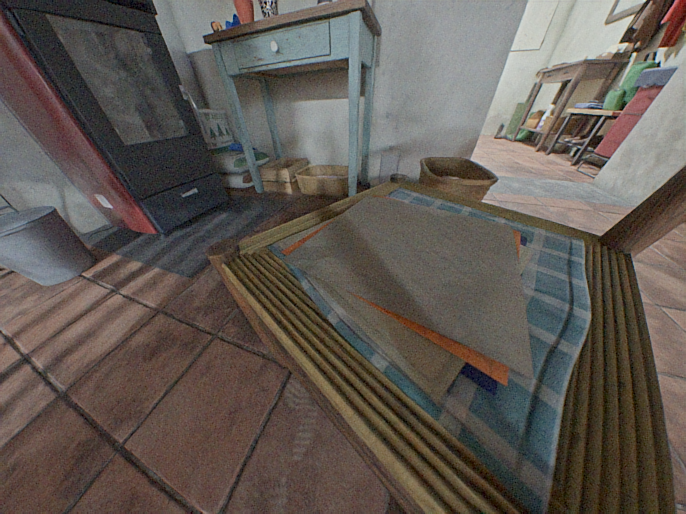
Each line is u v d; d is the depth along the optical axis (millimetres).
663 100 919
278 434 339
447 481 82
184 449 325
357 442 182
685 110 824
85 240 931
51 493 279
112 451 323
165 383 410
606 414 95
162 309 577
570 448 87
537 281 167
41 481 289
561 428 92
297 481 293
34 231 587
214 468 306
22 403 379
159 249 829
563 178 1375
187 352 465
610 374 108
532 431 90
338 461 309
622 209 962
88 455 317
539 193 1161
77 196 949
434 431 96
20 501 269
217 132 1318
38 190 826
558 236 220
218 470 304
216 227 965
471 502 76
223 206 1180
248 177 1373
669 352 404
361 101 1126
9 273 751
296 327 147
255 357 450
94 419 361
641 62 1214
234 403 378
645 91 1093
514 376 110
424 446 89
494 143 2621
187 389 400
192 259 759
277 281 182
